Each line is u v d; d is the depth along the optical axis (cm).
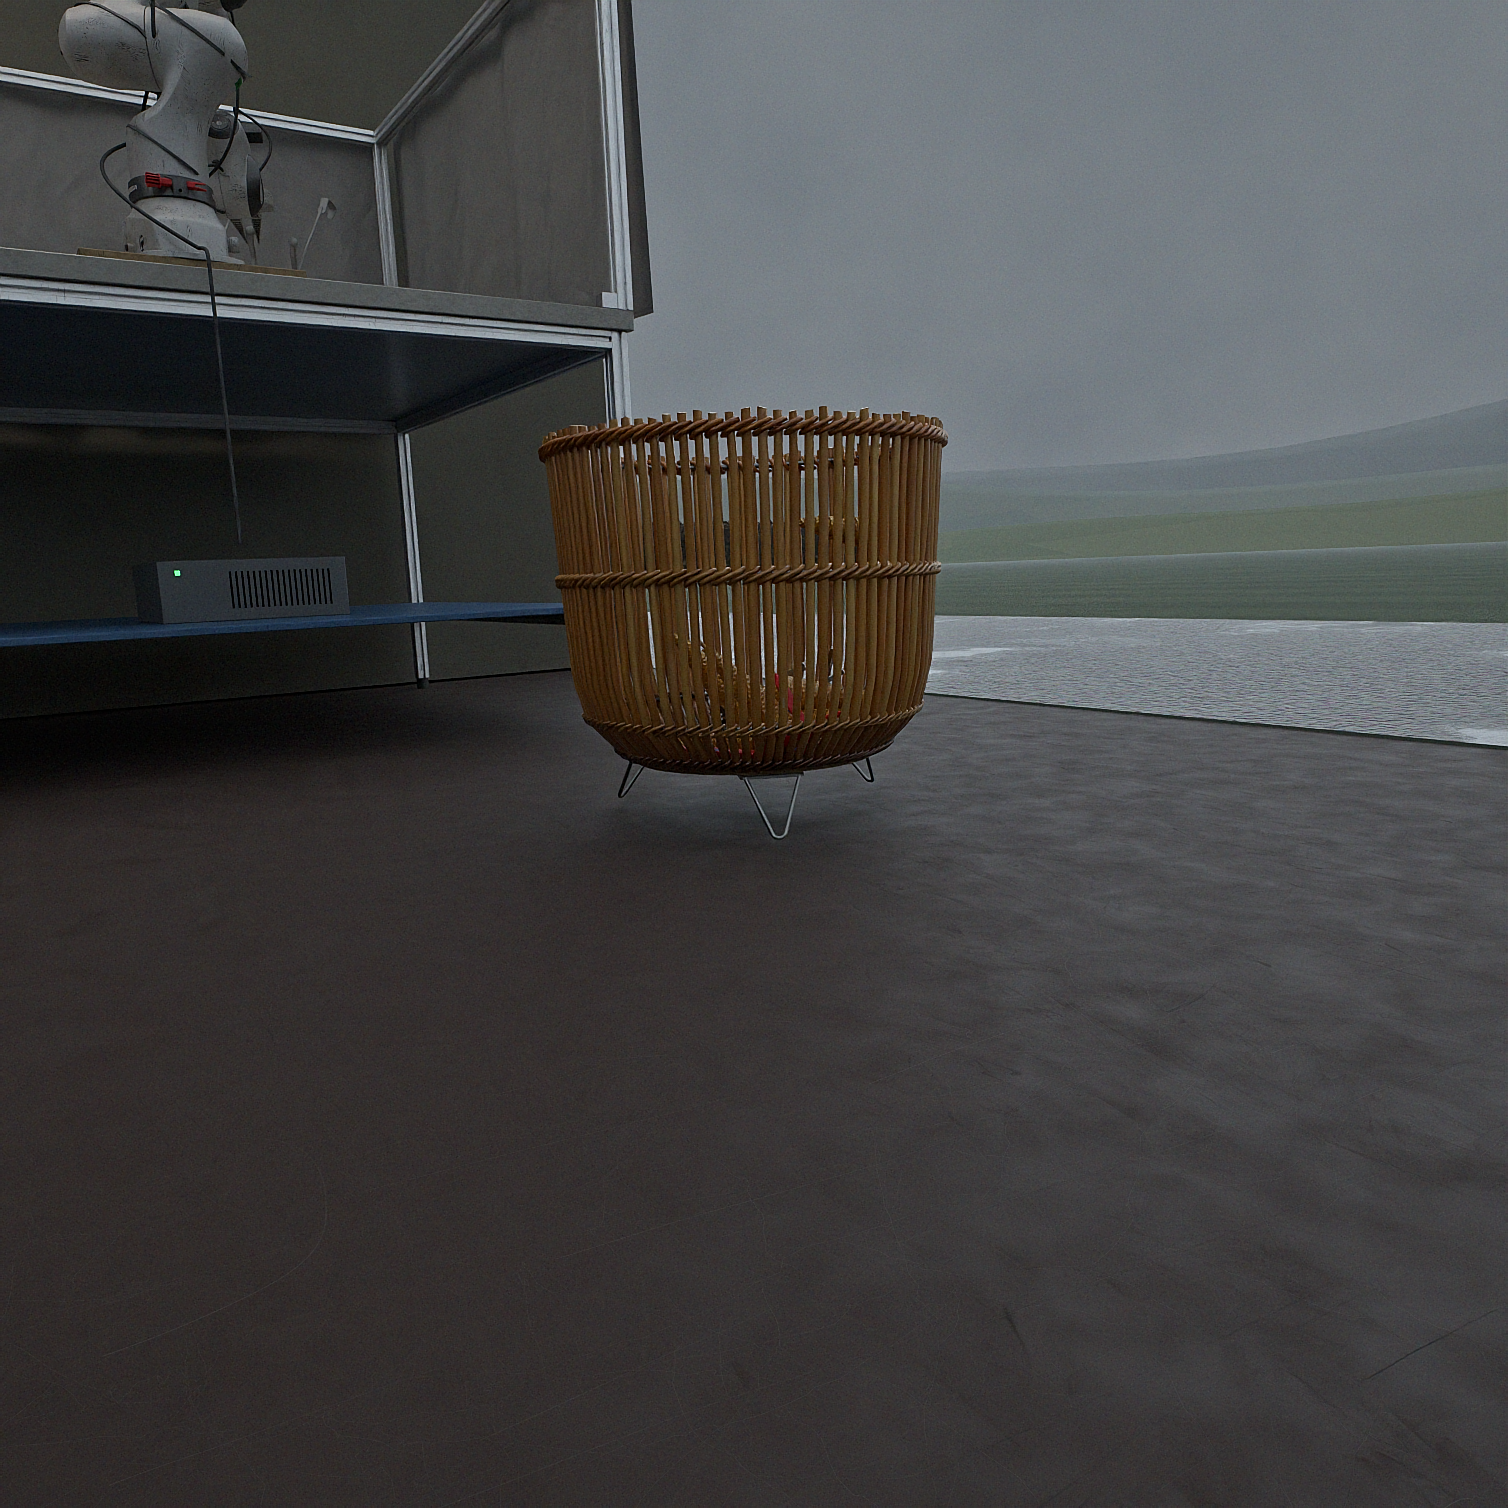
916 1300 45.8
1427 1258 47.2
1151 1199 52.3
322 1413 40.9
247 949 93.9
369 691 315.7
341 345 206.3
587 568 120.5
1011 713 218.0
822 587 114.5
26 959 93.7
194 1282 49.0
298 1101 65.8
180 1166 58.9
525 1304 46.6
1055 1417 39.3
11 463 269.6
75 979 88.3
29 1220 54.4
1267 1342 42.6
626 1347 43.7
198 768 190.9
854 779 157.5
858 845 120.4
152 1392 42.3
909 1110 61.7
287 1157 59.4
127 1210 54.9
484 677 345.8
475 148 254.6
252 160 223.8
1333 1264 47.1
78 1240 52.5
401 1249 50.8
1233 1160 55.4
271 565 207.1
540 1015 77.2
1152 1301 45.2
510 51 233.6
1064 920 92.9
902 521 118.9
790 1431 39.2
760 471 110.8
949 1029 72.2
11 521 270.8
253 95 289.9
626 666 119.7
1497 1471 36.3
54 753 216.3
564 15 216.4
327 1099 65.9
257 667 305.7
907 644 122.8
